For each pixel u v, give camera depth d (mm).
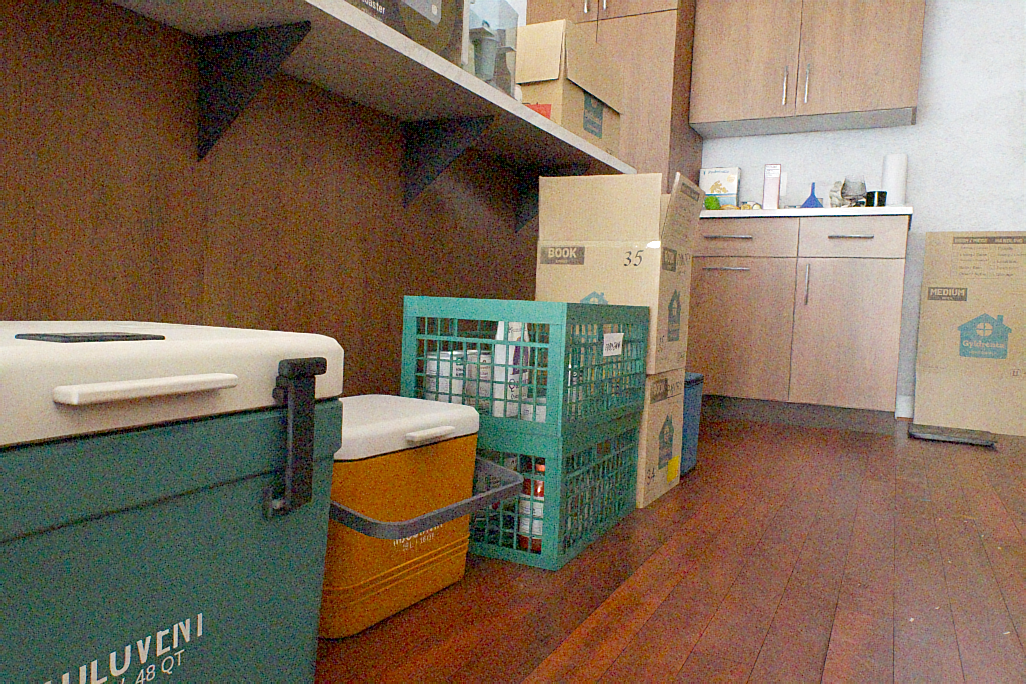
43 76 1030
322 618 1042
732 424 3185
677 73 3442
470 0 1630
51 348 553
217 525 694
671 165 3450
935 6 3479
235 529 715
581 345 1399
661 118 3419
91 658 593
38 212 1033
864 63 3309
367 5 1227
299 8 1094
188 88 1231
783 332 3206
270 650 776
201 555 681
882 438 2999
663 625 1140
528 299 2401
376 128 1665
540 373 1875
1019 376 3263
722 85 3578
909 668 1044
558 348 1334
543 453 1353
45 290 1047
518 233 2311
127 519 609
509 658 1013
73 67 1064
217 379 646
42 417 537
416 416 1156
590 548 1481
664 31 3404
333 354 818
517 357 1482
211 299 1294
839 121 3504
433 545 1200
